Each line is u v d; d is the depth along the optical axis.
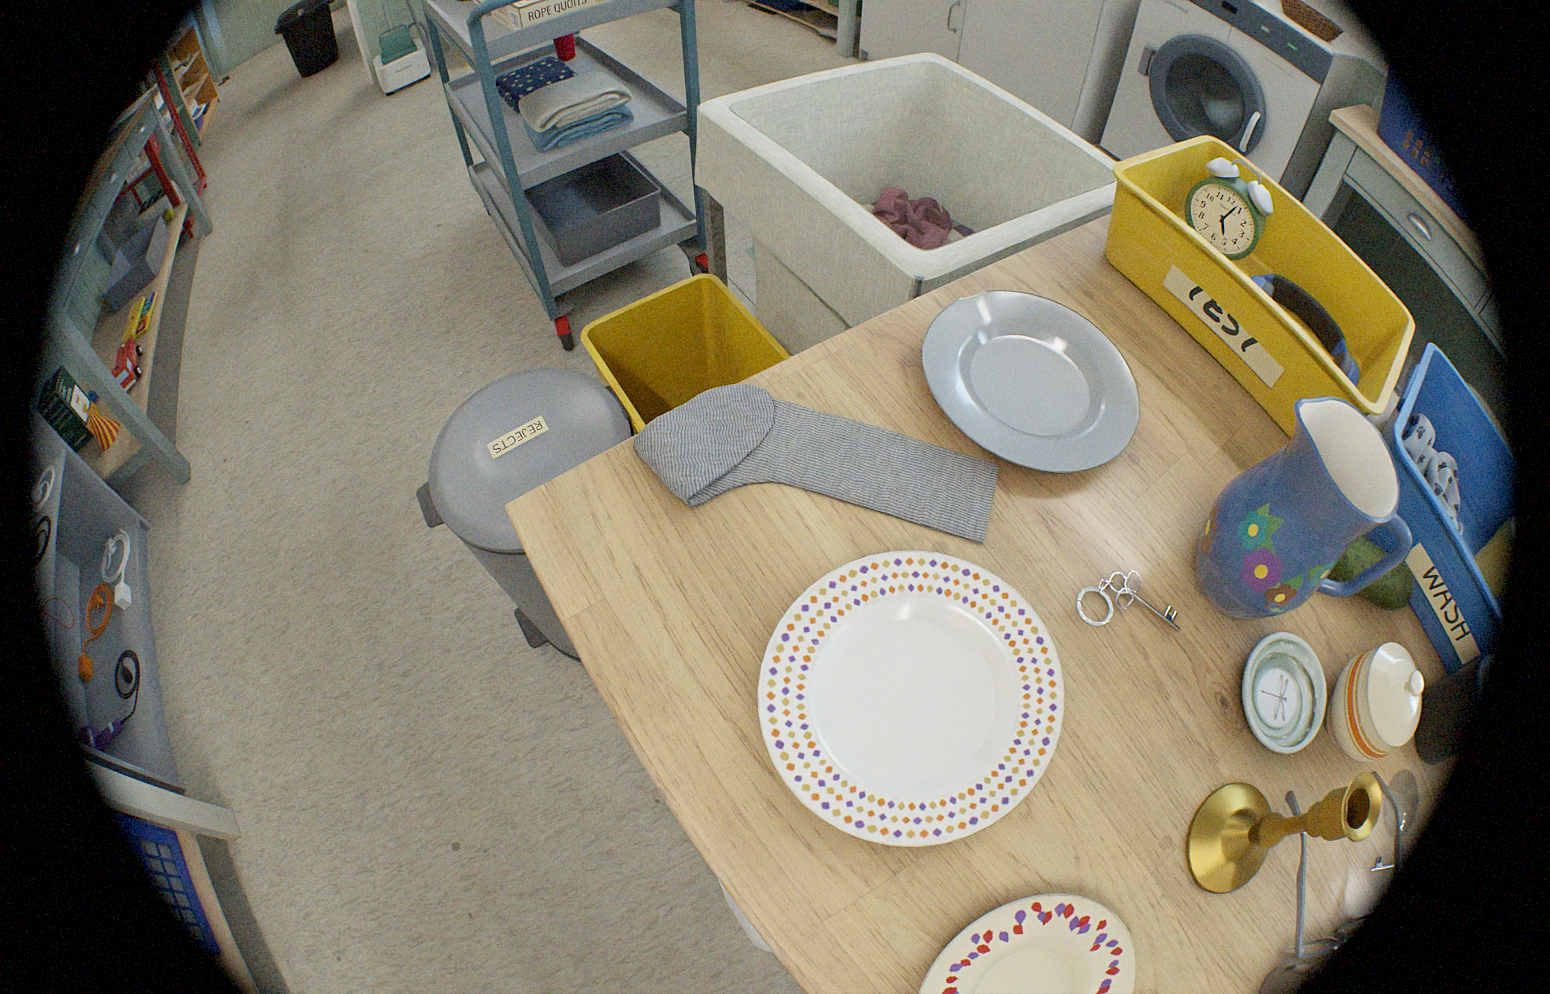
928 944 0.316
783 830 0.358
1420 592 0.389
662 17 3.032
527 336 1.721
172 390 1.677
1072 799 0.360
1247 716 0.358
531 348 1.697
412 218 2.058
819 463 0.487
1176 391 0.534
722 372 1.252
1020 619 0.409
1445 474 0.430
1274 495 0.342
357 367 1.683
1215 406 0.527
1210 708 0.384
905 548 0.456
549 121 1.304
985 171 1.062
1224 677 0.396
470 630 1.294
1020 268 0.611
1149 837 0.340
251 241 2.109
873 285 0.751
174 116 2.033
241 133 2.865
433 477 0.862
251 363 1.717
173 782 0.965
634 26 2.966
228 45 3.818
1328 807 0.230
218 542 1.374
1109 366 0.525
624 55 2.729
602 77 1.360
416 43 2.706
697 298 1.115
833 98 0.974
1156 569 0.444
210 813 0.908
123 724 0.988
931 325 0.540
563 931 0.977
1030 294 0.564
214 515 1.418
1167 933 0.300
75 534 1.142
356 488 1.471
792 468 0.485
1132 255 0.583
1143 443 0.503
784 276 1.026
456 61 2.900
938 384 0.508
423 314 1.784
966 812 0.346
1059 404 0.516
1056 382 0.528
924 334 0.560
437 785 1.114
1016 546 0.456
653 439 0.483
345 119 2.651
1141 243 0.562
